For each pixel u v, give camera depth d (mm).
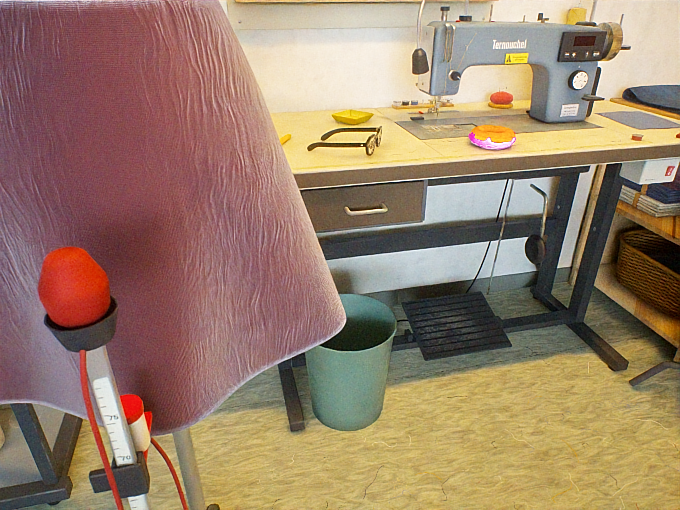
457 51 1165
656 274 1696
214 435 1354
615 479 1229
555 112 1301
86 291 342
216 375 578
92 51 427
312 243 642
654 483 1221
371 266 1811
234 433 1360
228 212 530
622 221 1942
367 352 1221
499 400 1469
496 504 1171
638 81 1713
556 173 1319
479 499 1183
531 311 1878
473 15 1464
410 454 1298
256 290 595
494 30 1163
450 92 1209
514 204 1832
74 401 565
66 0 416
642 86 1630
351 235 1730
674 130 1256
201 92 482
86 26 422
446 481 1226
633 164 1200
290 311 637
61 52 422
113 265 481
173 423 546
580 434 1356
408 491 1202
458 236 1687
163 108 461
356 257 1777
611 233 1958
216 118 496
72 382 549
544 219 1248
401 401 1466
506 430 1369
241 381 621
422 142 1158
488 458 1286
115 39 432
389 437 1347
